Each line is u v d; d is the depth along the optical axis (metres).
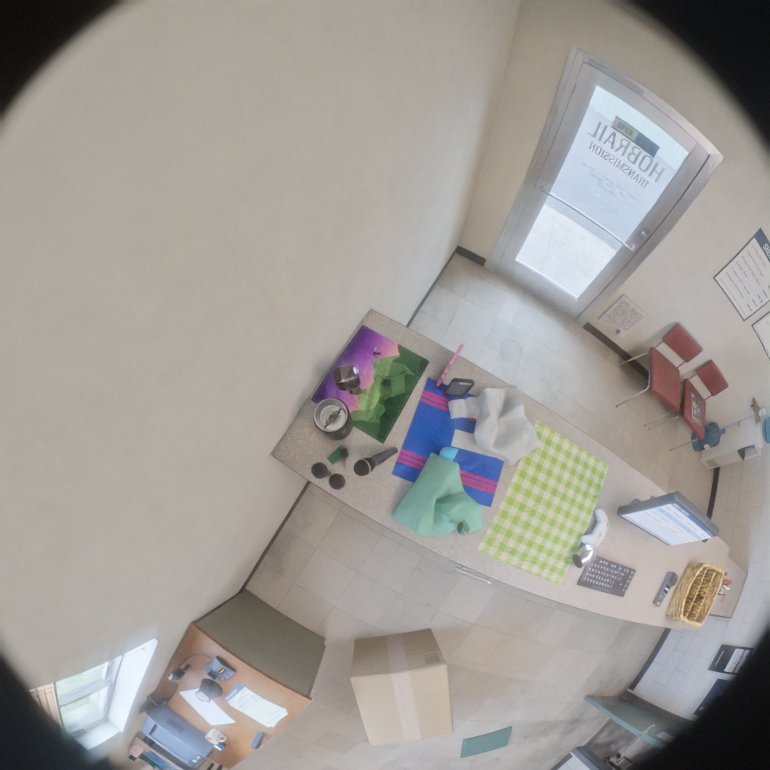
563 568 0.854
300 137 0.364
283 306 0.637
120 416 0.335
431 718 0.890
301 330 0.777
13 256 0.093
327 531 1.769
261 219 0.422
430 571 1.681
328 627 1.536
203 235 0.336
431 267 1.887
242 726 0.669
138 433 0.386
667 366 1.650
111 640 0.359
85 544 0.294
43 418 0.194
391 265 1.152
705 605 0.469
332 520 1.793
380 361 1.121
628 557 0.836
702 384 1.570
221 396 0.584
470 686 1.324
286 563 1.686
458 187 1.400
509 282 2.408
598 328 2.157
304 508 1.815
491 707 1.212
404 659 1.170
